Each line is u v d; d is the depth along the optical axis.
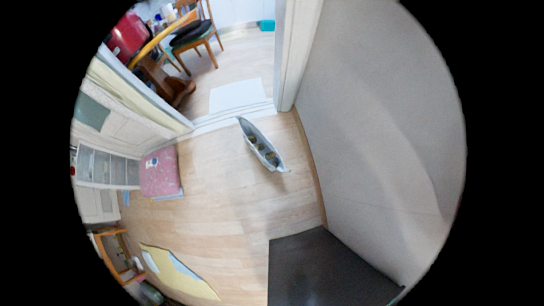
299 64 0.416
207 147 0.794
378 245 0.179
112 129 0.293
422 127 0.078
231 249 0.629
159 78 0.574
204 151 0.788
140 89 0.267
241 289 0.519
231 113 0.847
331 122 0.416
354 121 0.287
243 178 0.744
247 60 1.000
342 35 0.173
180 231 0.645
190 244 0.622
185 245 0.616
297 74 0.480
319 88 0.420
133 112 0.278
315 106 0.506
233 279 0.551
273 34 1.165
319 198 0.691
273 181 0.737
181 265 0.527
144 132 0.553
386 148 0.187
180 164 0.769
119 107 0.199
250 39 1.132
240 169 0.757
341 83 0.285
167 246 0.593
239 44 1.103
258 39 1.125
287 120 0.828
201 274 0.544
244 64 0.984
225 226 0.671
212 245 0.631
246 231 0.664
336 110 0.361
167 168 0.618
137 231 0.584
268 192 0.722
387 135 0.178
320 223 0.664
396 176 0.160
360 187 0.305
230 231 0.663
